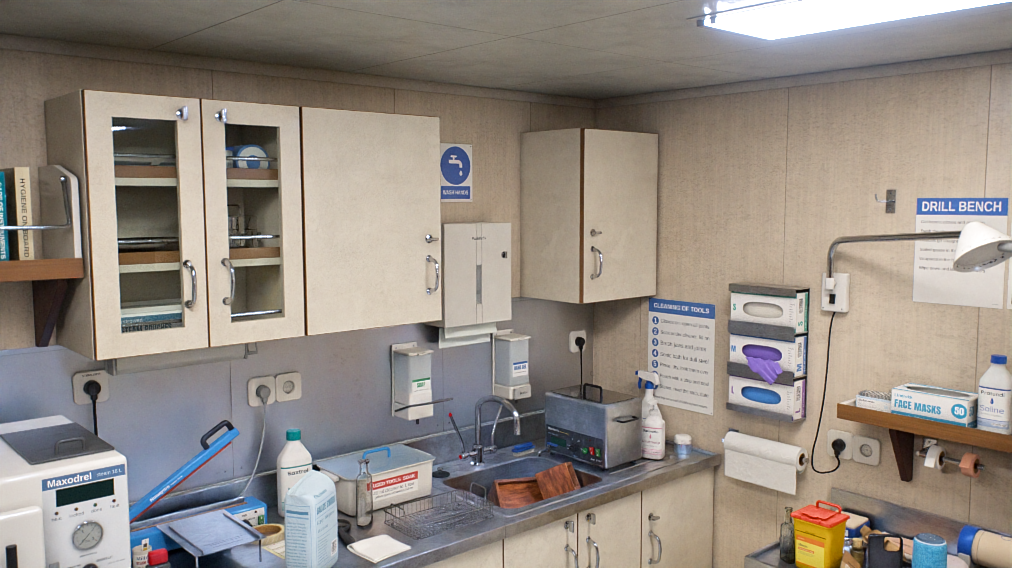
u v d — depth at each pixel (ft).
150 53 7.430
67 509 5.456
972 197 7.816
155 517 7.676
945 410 7.651
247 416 8.257
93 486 5.547
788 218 9.199
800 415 9.118
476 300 9.580
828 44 7.229
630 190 10.126
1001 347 7.716
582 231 9.662
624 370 11.075
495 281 9.673
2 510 5.216
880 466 8.618
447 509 8.208
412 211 8.094
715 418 10.066
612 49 7.430
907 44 7.248
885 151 8.379
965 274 7.897
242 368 8.190
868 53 7.687
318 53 7.605
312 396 8.705
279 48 7.353
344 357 8.920
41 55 6.899
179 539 7.041
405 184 8.021
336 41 7.030
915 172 8.179
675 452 10.197
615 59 7.961
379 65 8.287
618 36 6.838
